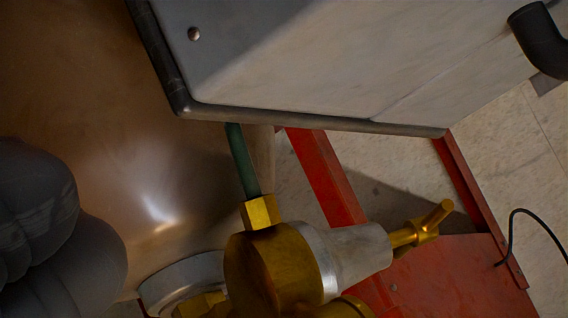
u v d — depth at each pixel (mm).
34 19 792
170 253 793
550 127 2526
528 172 2548
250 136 807
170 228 775
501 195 2576
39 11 792
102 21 788
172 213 773
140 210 770
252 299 703
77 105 774
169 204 772
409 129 847
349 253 717
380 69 722
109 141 766
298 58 657
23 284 162
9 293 161
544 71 721
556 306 2511
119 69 779
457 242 2363
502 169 2576
